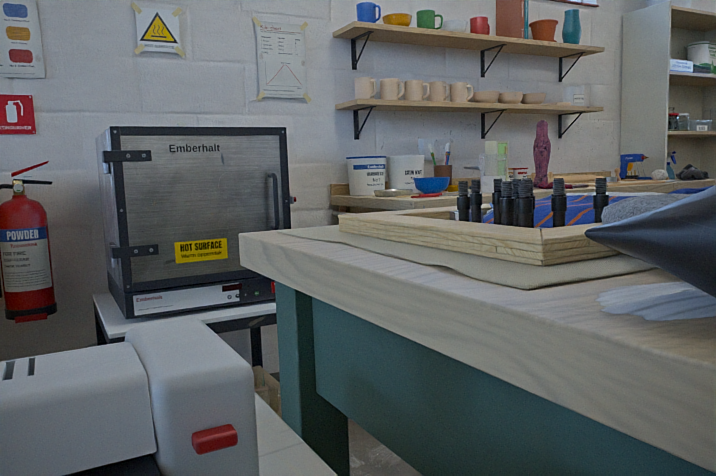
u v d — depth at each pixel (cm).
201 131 163.2
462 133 282.4
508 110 277.8
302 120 241.7
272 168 174.7
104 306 183.8
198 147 163.5
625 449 28.3
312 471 32.4
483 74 282.2
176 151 160.8
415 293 34.6
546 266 37.7
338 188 248.9
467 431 39.5
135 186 156.5
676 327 23.5
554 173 315.1
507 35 276.9
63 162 200.7
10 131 191.5
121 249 155.5
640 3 335.9
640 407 21.6
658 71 312.2
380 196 220.8
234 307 176.3
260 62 229.5
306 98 240.2
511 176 274.5
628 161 316.1
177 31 213.4
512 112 289.2
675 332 22.8
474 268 36.8
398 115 264.2
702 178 280.4
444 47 273.3
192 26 217.1
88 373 27.8
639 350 21.5
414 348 44.5
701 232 23.1
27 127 193.7
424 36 247.0
